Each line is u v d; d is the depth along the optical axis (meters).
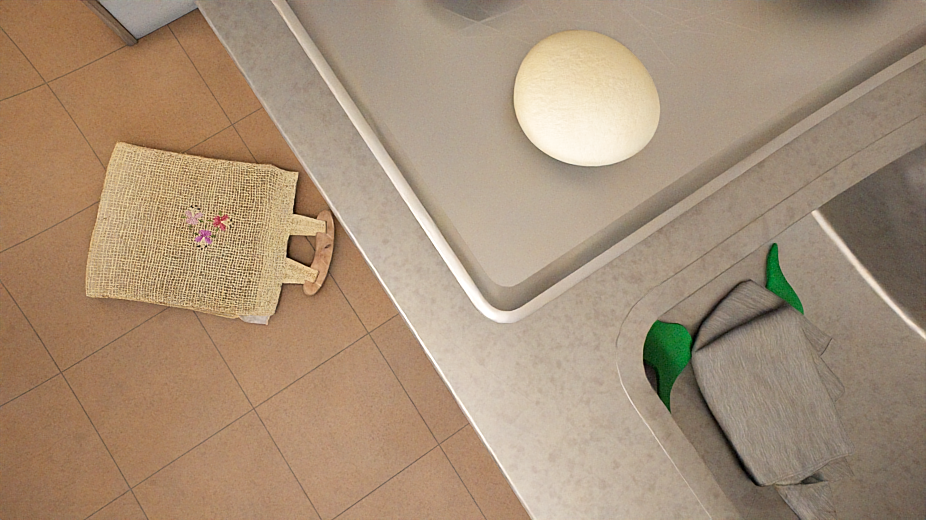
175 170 1.191
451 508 1.160
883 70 0.327
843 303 0.493
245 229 1.198
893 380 0.486
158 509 1.132
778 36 0.345
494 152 0.326
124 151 1.178
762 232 0.329
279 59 0.330
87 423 1.147
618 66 0.287
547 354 0.314
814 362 0.457
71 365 1.160
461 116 0.328
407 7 0.335
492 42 0.335
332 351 1.189
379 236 0.319
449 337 0.313
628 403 0.313
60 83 1.237
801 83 0.341
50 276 1.182
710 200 0.332
